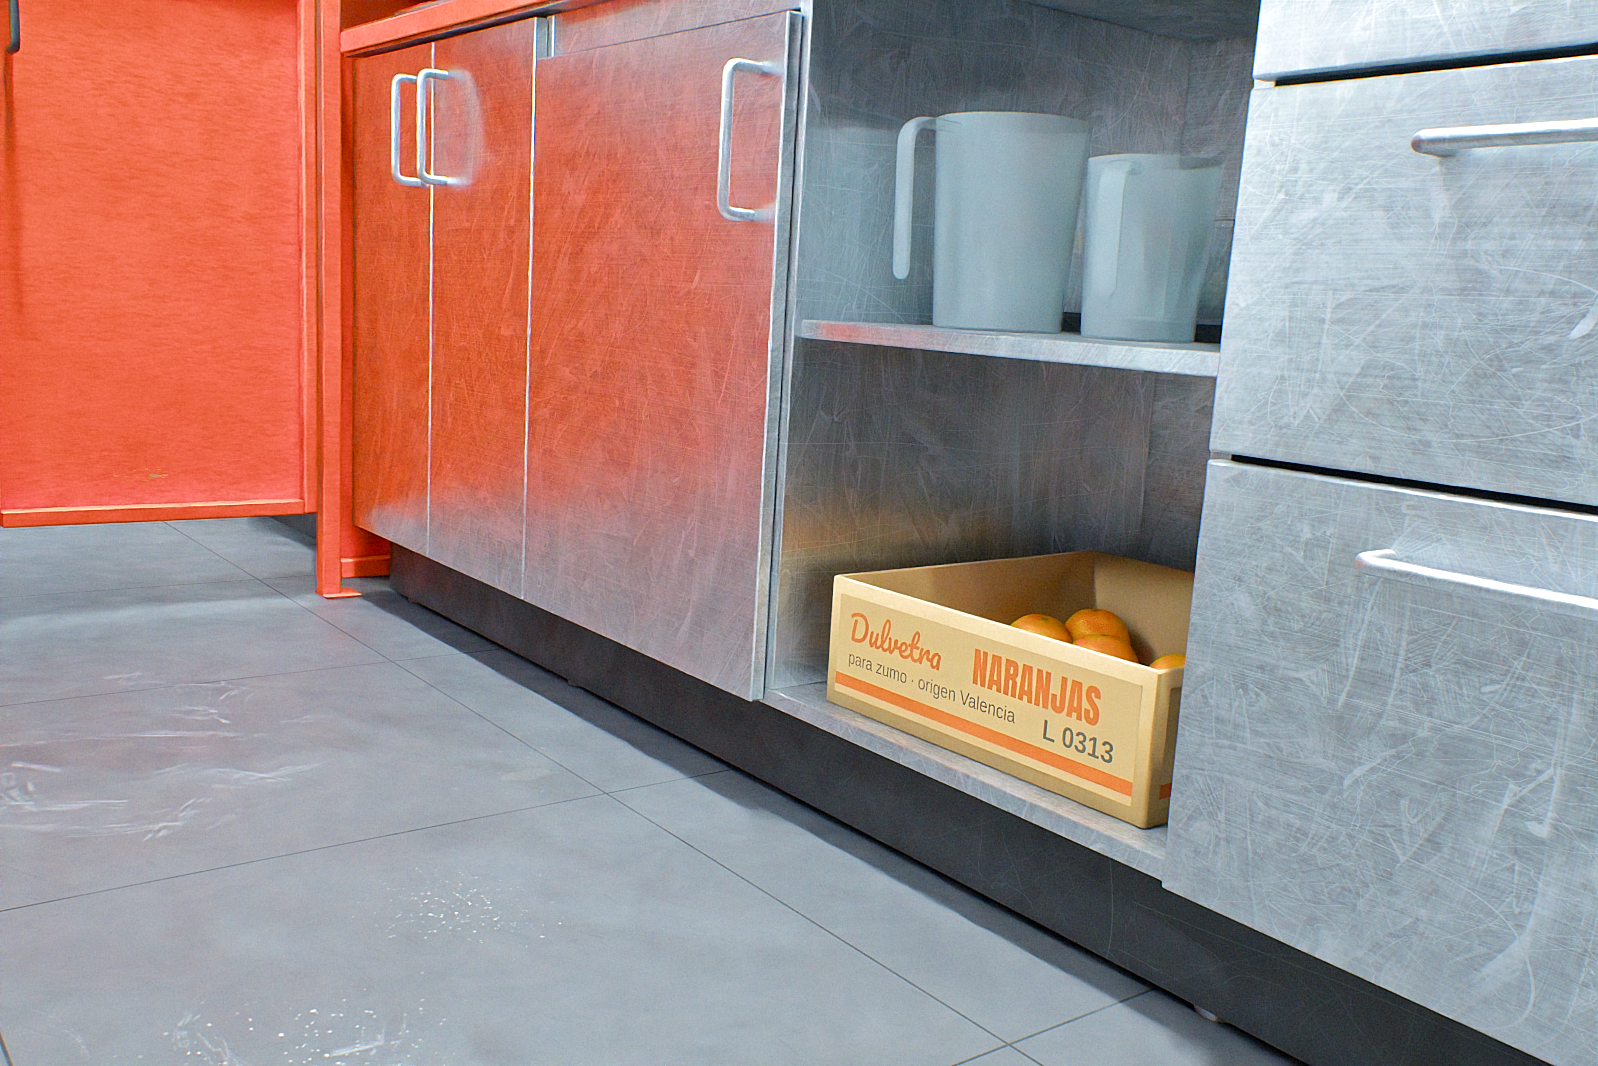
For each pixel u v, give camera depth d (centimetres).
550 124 172.8
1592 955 81.5
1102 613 157.1
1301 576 94.5
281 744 162.5
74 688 179.1
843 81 138.5
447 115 195.8
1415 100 86.7
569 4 167.7
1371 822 91.6
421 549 212.0
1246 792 98.9
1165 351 105.7
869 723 136.7
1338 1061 101.8
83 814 139.4
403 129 208.0
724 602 148.9
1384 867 91.1
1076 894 120.5
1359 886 92.6
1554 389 81.2
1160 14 153.9
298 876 127.9
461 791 150.9
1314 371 92.9
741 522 145.6
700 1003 109.3
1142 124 165.5
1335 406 91.9
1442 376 86.2
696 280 149.6
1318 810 94.6
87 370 210.7
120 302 211.8
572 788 153.7
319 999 106.8
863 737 134.8
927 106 145.5
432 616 226.8
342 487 237.0
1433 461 87.0
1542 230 81.3
